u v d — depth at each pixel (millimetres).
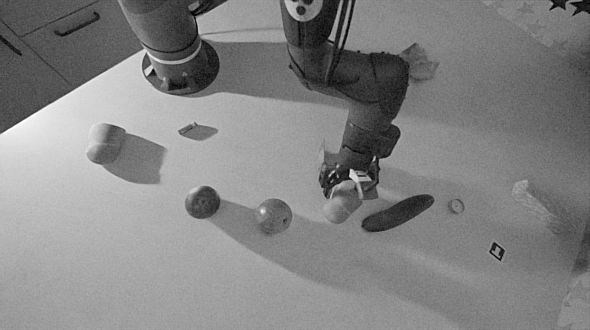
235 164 638
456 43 929
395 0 969
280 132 690
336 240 605
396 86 412
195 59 652
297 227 603
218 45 768
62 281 498
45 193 551
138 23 487
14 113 1258
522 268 646
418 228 645
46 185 557
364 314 555
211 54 730
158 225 561
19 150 576
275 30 823
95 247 528
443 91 831
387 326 552
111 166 593
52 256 511
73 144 599
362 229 624
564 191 754
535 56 970
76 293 494
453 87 844
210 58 734
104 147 571
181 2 447
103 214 553
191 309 513
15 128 593
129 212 562
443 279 607
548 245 680
